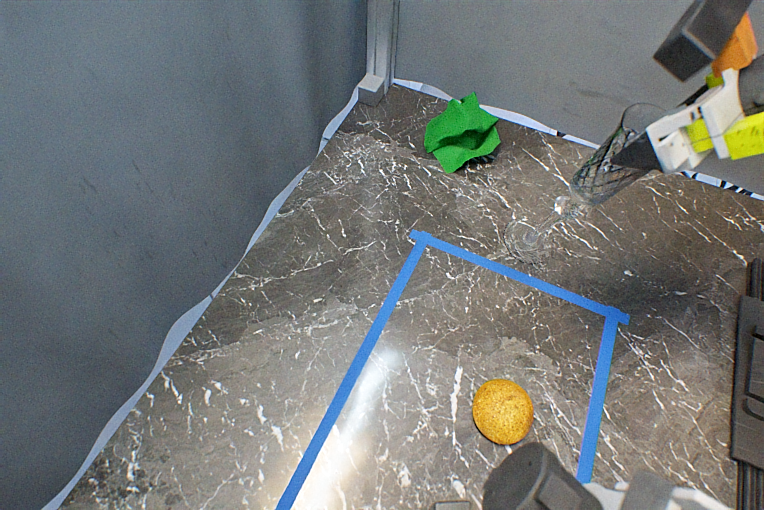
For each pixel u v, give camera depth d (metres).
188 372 0.617
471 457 0.576
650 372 0.641
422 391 0.615
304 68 0.671
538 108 0.866
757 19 0.634
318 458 0.569
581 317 0.680
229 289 0.682
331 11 0.712
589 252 0.738
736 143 0.351
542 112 0.867
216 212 0.603
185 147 0.506
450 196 0.786
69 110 0.387
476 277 0.707
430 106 0.898
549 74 0.809
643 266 0.729
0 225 0.355
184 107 0.484
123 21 0.388
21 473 0.478
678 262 0.735
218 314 0.661
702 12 0.344
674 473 0.578
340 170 0.807
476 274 0.710
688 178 0.826
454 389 0.618
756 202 0.802
